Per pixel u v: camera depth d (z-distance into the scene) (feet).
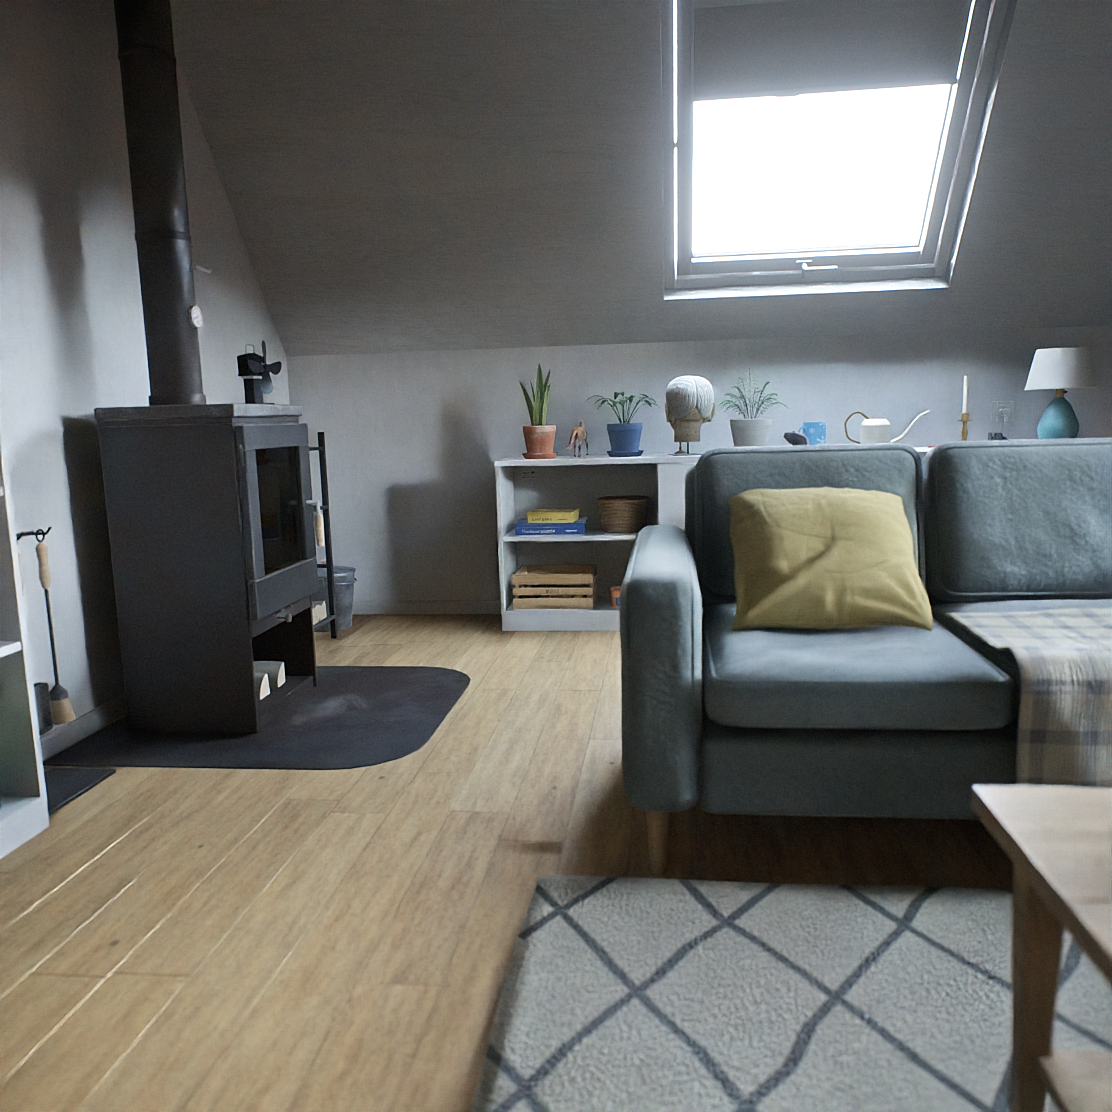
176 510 8.599
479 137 11.226
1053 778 5.250
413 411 13.749
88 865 6.293
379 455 13.911
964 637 6.378
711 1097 3.949
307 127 11.288
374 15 10.310
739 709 5.455
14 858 6.428
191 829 6.810
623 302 12.755
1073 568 6.938
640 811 6.896
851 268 12.477
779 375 13.066
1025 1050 3.524
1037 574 6.977
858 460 7.194
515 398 13.545
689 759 5.597
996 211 11.436
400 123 11.170
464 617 13.853
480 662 11.258
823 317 12.701
